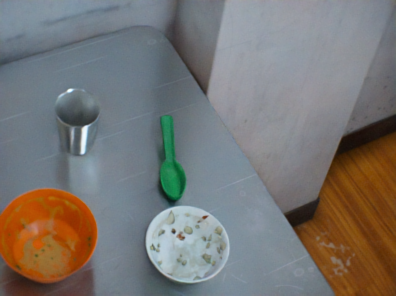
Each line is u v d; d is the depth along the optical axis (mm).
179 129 1294
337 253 2098
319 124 1800
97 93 1317
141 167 1234
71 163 1220
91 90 1319
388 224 2182
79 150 1218
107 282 1101
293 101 1666
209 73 1453
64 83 1320
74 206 1113
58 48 1369
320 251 2094
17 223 1103
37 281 1060
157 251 1117
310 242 2107
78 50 1373
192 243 1149
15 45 1351
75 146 1208
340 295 2017
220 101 1524
